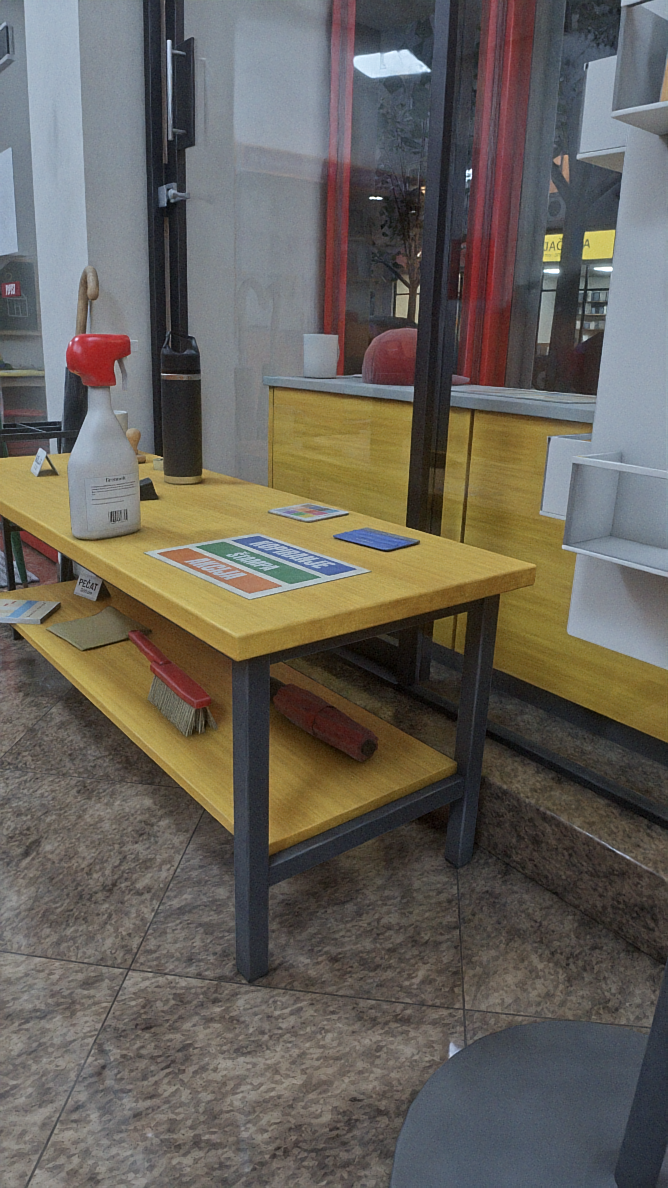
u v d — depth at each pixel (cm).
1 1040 82.0
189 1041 83.1
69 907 102.3
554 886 107.2
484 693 104.7
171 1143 71.9
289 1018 86.5
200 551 100.1
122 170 178.8
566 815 105.4
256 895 87.8
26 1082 77.3
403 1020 86.7
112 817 122.1
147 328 193.0
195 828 120.2
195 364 139.4
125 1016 85.9
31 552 266.7
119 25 169.5
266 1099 76.8
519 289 236.4
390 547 103.4
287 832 91.9
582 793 110.8
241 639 73.2
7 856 111.9
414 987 91.3
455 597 90.9
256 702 80.3
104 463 102.0
